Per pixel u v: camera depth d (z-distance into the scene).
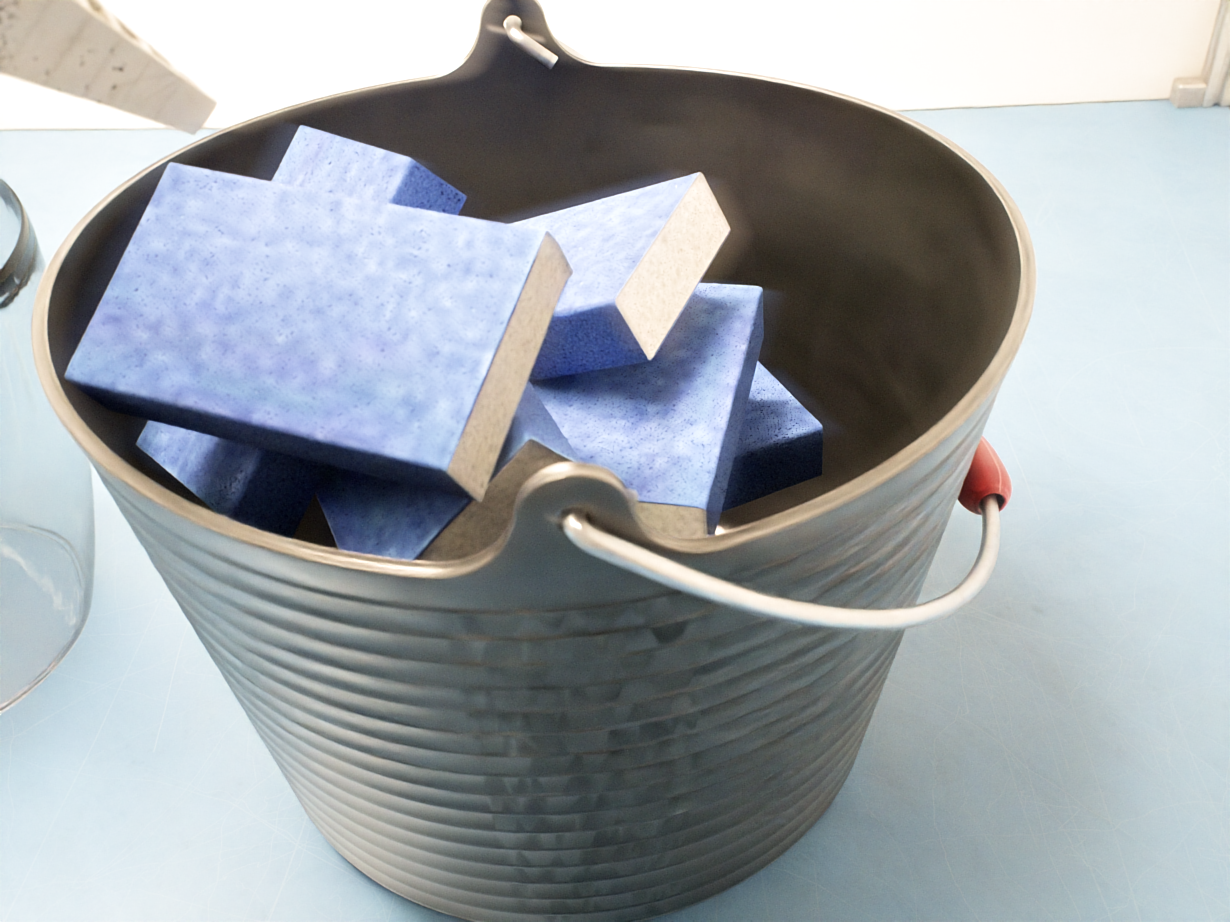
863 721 0.505
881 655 0.465
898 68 1.057
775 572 0.366
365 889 0.530
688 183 0.469
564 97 0.605
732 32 1.042
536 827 0.440
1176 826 0.541
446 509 0.397
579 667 0.373
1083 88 1.066
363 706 0.402
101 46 0.316
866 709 0.498
